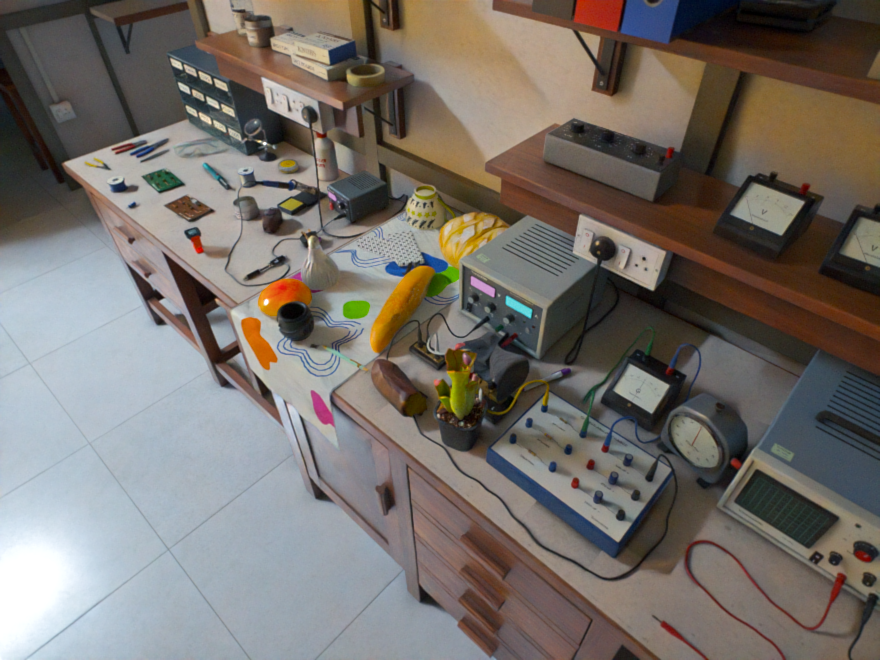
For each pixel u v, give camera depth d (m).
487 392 1.137
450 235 1.453
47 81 3.087
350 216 1.724
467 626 1.428
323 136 1.845
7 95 3.297
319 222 1.755
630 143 1.069
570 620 1.008
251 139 2.035
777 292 0.872
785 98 0.971
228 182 1.938
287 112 1.574
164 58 3.478
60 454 2.077
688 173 1.111
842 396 0.946
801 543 0.882
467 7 1.317
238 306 1.367
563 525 0.960
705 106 1.043
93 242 3.040
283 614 1.669
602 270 1.261
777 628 0.840
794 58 0.721
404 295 1.306
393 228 1.602
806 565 0.907
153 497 1.948
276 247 1.663
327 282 1.403
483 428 1.105
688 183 1.084
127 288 2.758
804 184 0.905
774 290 0.874
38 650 1.606
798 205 0.888
